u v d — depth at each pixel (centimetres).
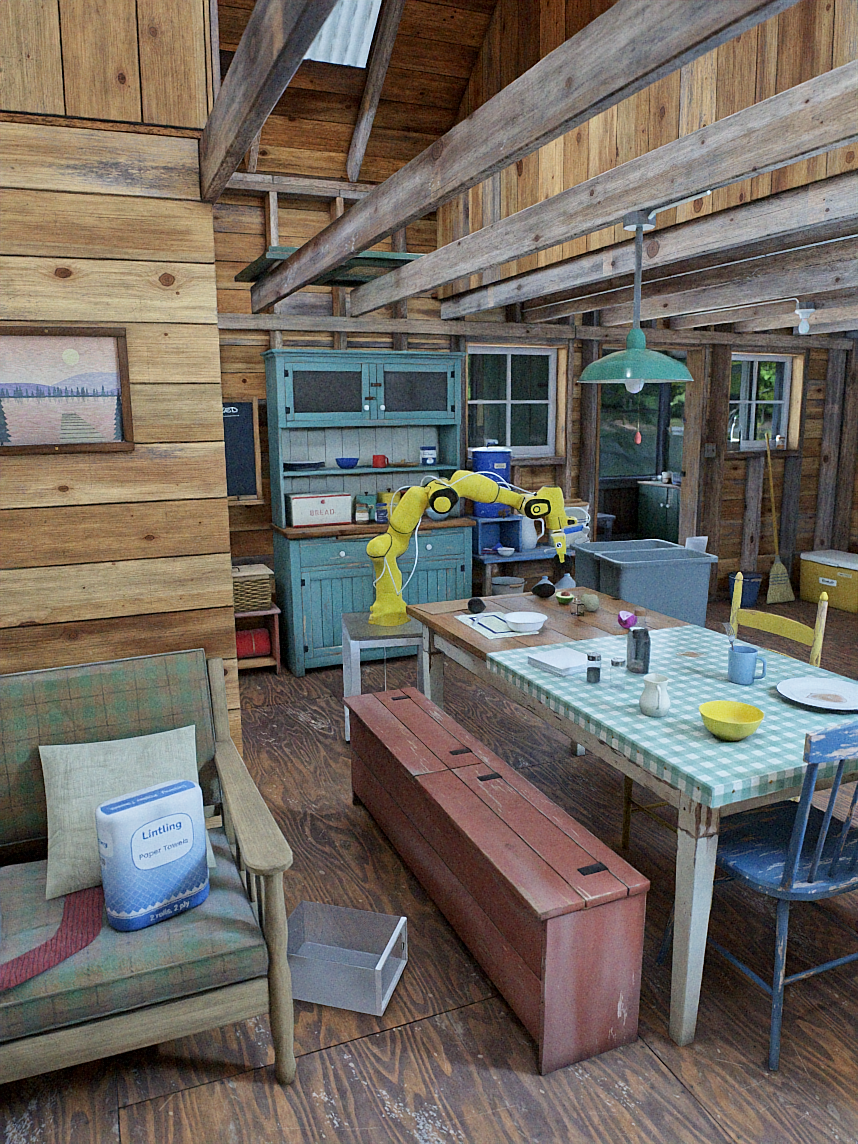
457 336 527.4
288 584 472.0
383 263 409.5
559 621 303.0
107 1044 166.1
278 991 178.1
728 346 609.8
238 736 249.4
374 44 418.7
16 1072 159.7
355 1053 193.4
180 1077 186.0
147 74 206.3
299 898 257.4
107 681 215.2
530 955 186.4
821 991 211.1
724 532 660.9
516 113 178.1
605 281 452.4
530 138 173.8
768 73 256.6
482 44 430.1
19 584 217.5
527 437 633.5
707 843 181.9
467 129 200.6
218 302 478.7
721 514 656.0
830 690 223.4
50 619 222.2
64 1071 187.2
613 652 263.2
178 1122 173.5
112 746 207.4
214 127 190.4
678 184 218.6
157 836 174.3
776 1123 170.9
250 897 206.7
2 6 191.2
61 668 213.7
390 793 273.6
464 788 234.8
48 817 196.5
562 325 547.4
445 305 509.3
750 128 193.1
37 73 196.8
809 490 689.2
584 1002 186.6
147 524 227.6
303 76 423.4
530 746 373.8
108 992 163.3
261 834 182.8
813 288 394.5
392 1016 205.7
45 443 212.8
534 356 616.9
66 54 198.4
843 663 488.0
